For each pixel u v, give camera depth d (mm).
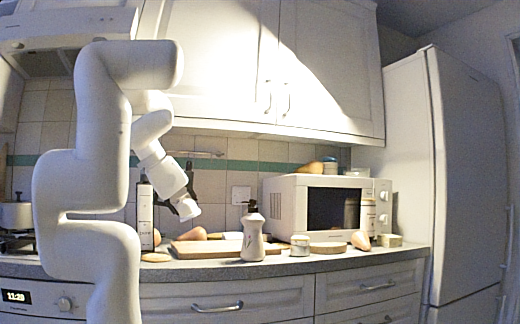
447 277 1084
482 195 1194
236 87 1084
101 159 345
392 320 1070
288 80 1172
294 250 956
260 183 1455
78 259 345
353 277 978
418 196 1202
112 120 346
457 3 1397
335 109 1269
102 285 360
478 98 1207
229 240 1121
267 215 1353
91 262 352
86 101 326
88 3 814
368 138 1341
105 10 752
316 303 919
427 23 1708
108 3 853
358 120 1314
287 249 1088
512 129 1330
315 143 1554
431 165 1137
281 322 869
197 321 764
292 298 886
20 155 956
